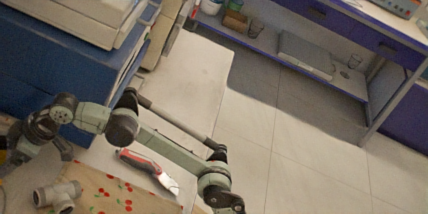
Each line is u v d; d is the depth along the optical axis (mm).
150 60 1403
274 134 2885
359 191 2824
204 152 1281
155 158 1196
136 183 1117
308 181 2705
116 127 869
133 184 1110
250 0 3411
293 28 3478
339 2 2618
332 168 2877
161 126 1285
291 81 3392
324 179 2773
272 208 2445
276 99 3155
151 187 1127
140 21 1078
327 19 2724
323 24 2743
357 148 3133
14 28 974
